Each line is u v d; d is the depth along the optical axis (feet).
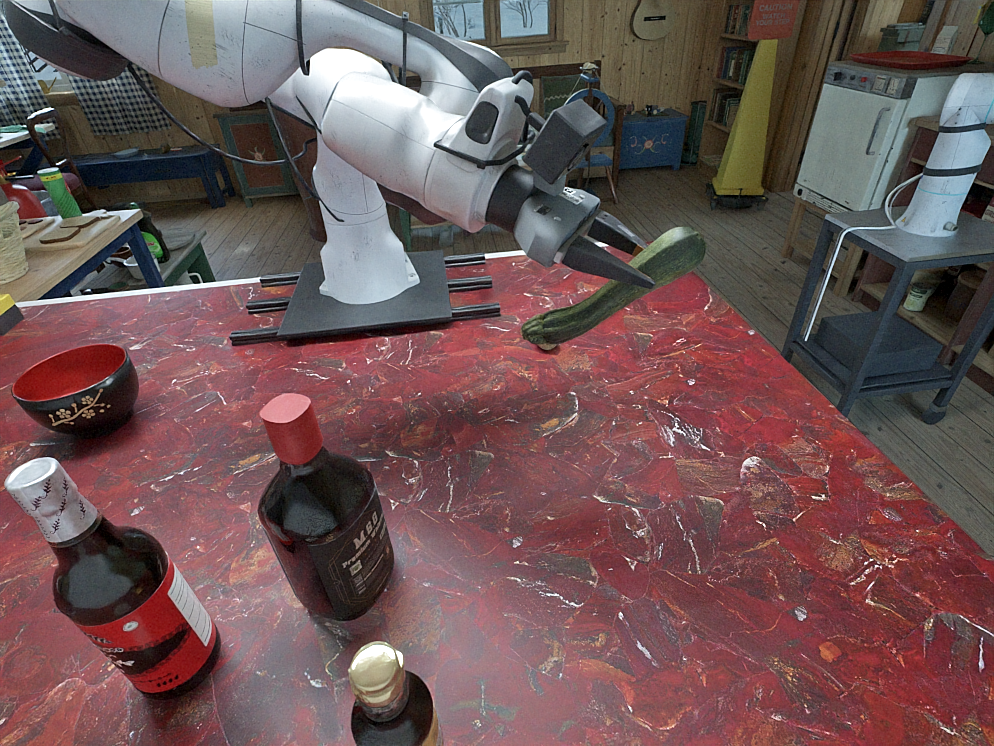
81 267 5.721
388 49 1.693
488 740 1.343
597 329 2.909
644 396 2.417
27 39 1.685
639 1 13.918
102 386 2.252
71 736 1.406
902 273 5.050
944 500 5.492
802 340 6.739
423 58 1.709
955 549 1.701
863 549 1.720
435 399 2.488
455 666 1.495
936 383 5.986
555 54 14.716
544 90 14.741
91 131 14.728
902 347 5.929
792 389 2.397
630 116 15.022
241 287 3.612
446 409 2.423
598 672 1.460
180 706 1.451
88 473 2.217
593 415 2.331
